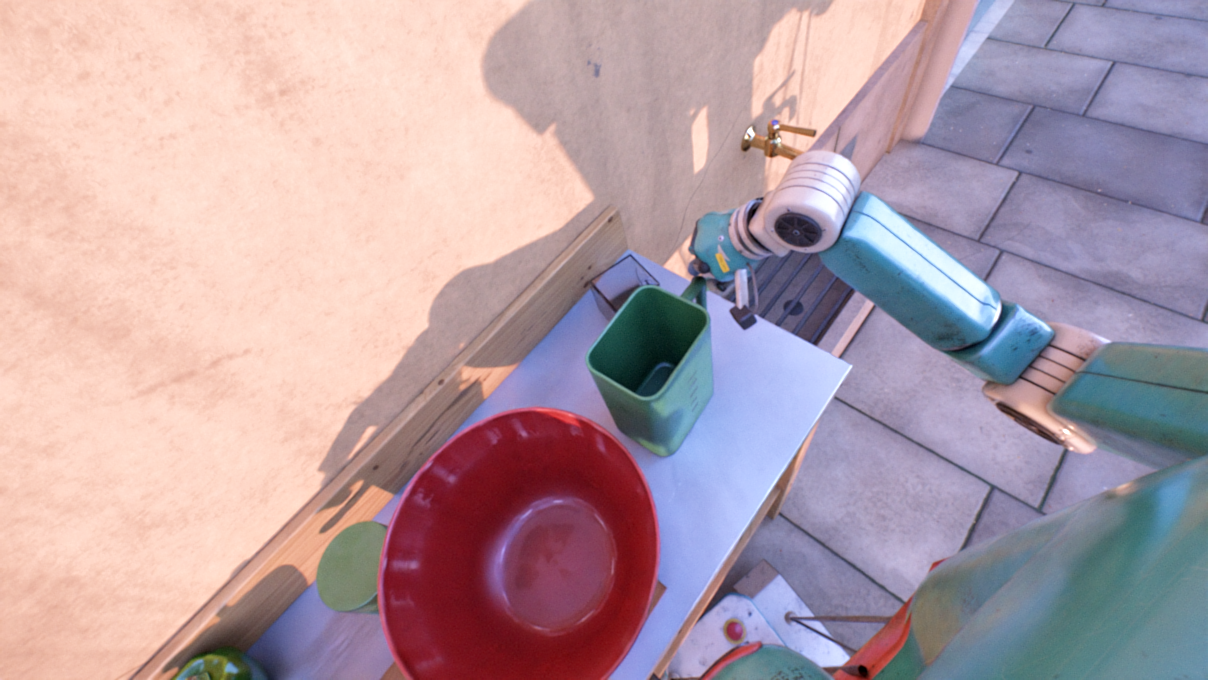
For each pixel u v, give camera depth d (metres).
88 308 0.367
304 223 0.456
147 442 0.442
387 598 0.487
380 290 0.551
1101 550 0.146
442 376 0.676
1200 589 0.118
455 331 0.671
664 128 0.818
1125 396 0.339
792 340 0.719
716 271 0.550
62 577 0.441
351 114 0.442
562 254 0.756
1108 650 0.118
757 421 0.664
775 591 1.176
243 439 0.510
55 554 0.428
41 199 0.323
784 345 0.717
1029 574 0.168
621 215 0.843
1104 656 0.118
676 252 1.069
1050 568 0.160
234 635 0.597
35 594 0.431
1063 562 0.157
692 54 0.782
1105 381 0.364
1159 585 0.124
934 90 1.843
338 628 0.621
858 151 1.704
